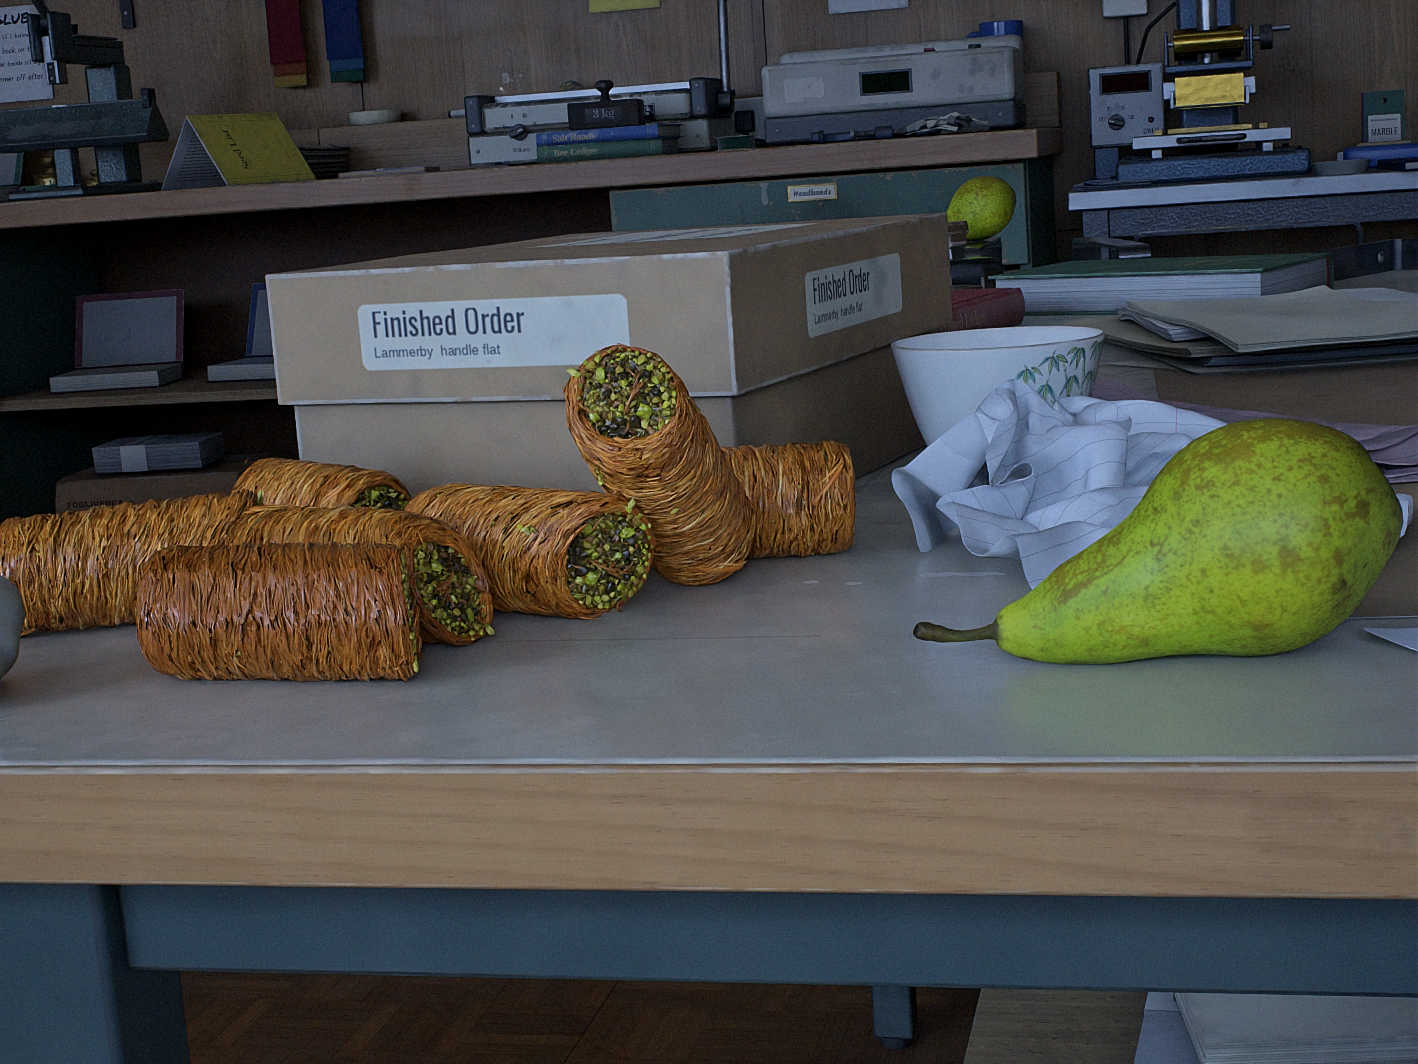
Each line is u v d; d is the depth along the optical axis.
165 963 0.571
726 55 3.666
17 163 4.105
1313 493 0.488
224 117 3.650
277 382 0.789
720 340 0.712
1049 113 3.746
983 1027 1.608
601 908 0.540
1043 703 0.489
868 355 0.847
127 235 4.267
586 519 0.601
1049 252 3.687
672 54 4.003
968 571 0.645
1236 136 3.311
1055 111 3.743
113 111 3.703
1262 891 0.438
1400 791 0.427
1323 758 0.434
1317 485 0.488
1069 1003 1.641
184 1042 0.607
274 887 0.560
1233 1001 1.461
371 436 0.781
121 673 0.588
